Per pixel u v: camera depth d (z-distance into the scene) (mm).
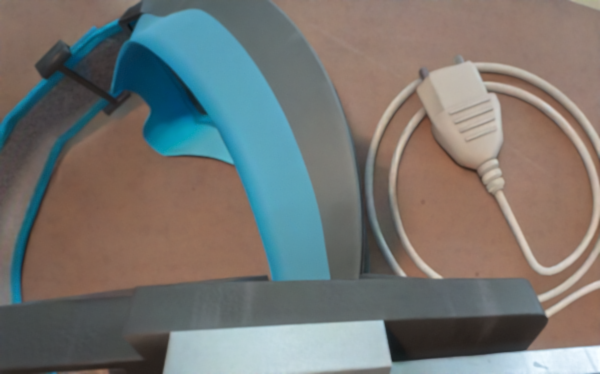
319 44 149
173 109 135
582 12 165
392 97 157
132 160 142
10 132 114
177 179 146
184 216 149
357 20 150
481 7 158
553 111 165
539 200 173
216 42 84
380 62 154
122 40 113
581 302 182
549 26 163
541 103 164
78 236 142
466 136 149
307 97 87
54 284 143
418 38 155
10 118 111
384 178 160
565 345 183
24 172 126
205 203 150
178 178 146
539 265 172
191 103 138
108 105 132
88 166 140
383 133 158
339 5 148
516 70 160
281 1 144
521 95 162
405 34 154
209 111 87
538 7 162
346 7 149
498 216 170
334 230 101
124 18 103
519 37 162
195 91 86
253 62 85
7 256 133
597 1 165
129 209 145
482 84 149
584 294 179
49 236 140
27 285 141
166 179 146
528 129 168
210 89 86
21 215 132
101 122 138
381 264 164
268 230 96
